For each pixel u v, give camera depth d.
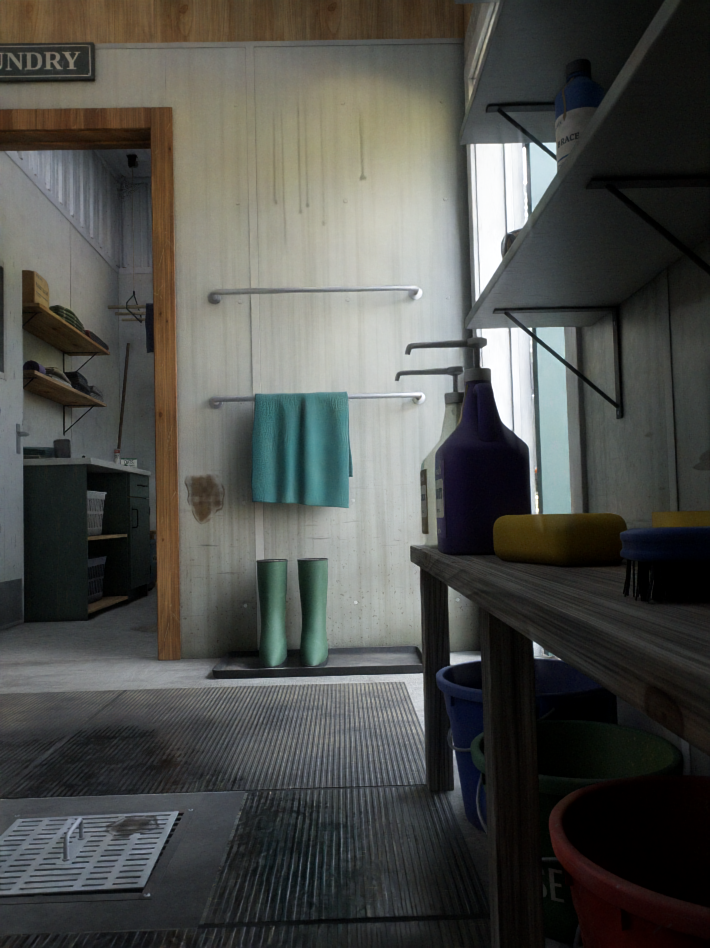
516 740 0.834
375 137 3.102
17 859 1.239
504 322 1.583
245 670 2.591
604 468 1.579
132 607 4.836
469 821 1.338
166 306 3.043
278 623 2.815
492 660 0.838
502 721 0.835
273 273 3.069
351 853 1.230
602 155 0.849
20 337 4.218
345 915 1.040
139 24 3.116
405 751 1.749
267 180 3.087
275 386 3.047
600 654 0.426
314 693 2.345
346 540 3.021
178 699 2.314
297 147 3.096
